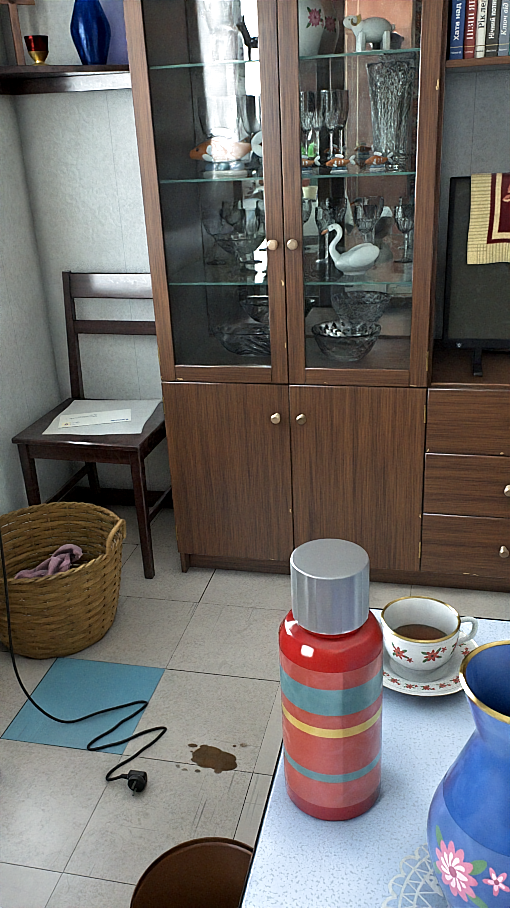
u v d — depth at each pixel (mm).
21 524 2292
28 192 2531
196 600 2317
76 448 2326
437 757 794
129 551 2599
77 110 2398
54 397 2760
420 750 804
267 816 738
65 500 2842
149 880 1194
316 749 696
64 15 2300
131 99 2350
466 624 993
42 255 2609
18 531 2289
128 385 2727
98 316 2650
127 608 2296
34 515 2304
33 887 1478
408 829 718
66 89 2367
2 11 2334
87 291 2557
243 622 2205
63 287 2570
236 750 1765
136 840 1560
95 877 1490
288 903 657
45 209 2544
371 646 669
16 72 2098
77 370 2643
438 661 874
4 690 1992
